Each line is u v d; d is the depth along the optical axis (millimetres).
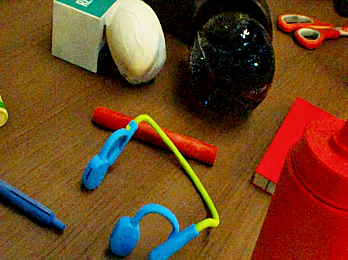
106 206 423
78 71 559
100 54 559
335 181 232
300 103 576
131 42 513
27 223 394
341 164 236
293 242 255
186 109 548
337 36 756
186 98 563
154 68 542
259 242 286
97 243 393
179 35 655
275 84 625
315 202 238
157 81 576
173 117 532
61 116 496
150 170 466
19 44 574
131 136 458
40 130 475
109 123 488
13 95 505
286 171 255
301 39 710
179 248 381
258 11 546
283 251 262
